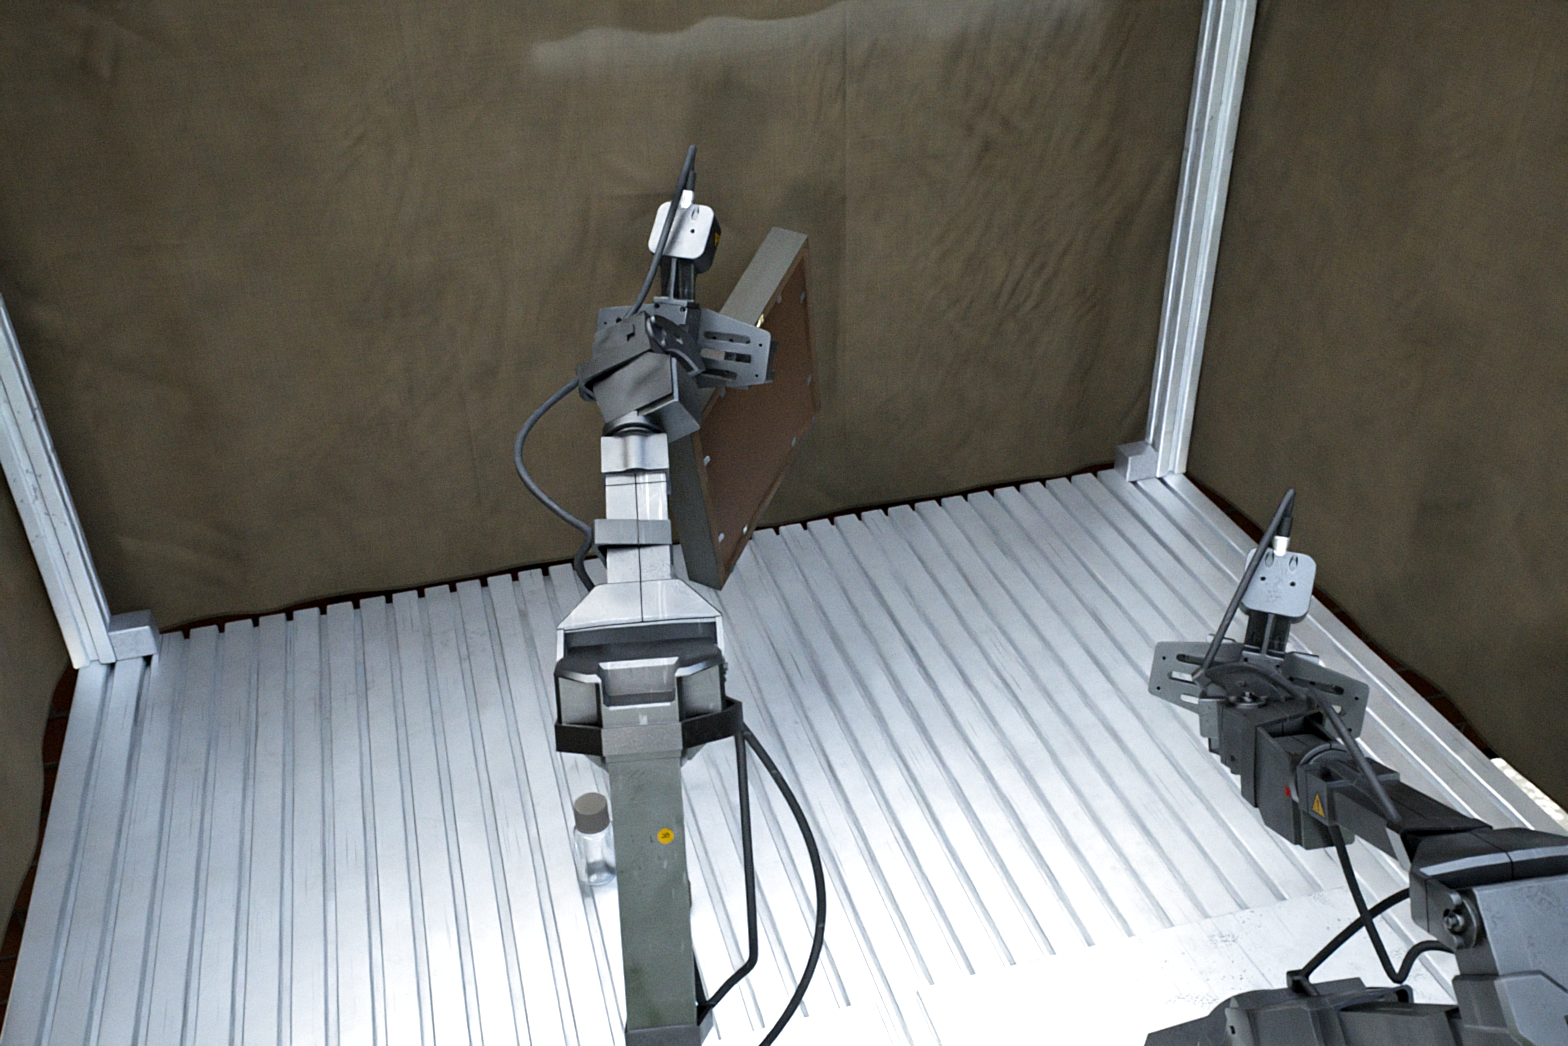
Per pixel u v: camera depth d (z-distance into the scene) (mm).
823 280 1622
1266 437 1687
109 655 1564
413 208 1457
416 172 1441
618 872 834
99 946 1240
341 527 1622
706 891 1265
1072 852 1311
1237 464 1753
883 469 1778
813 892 1261
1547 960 684
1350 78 1443
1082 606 1630
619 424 1000
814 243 1595
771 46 1473
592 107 1461
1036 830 1319
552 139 1462
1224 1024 1029
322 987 1193
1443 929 708
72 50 1316
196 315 1454
